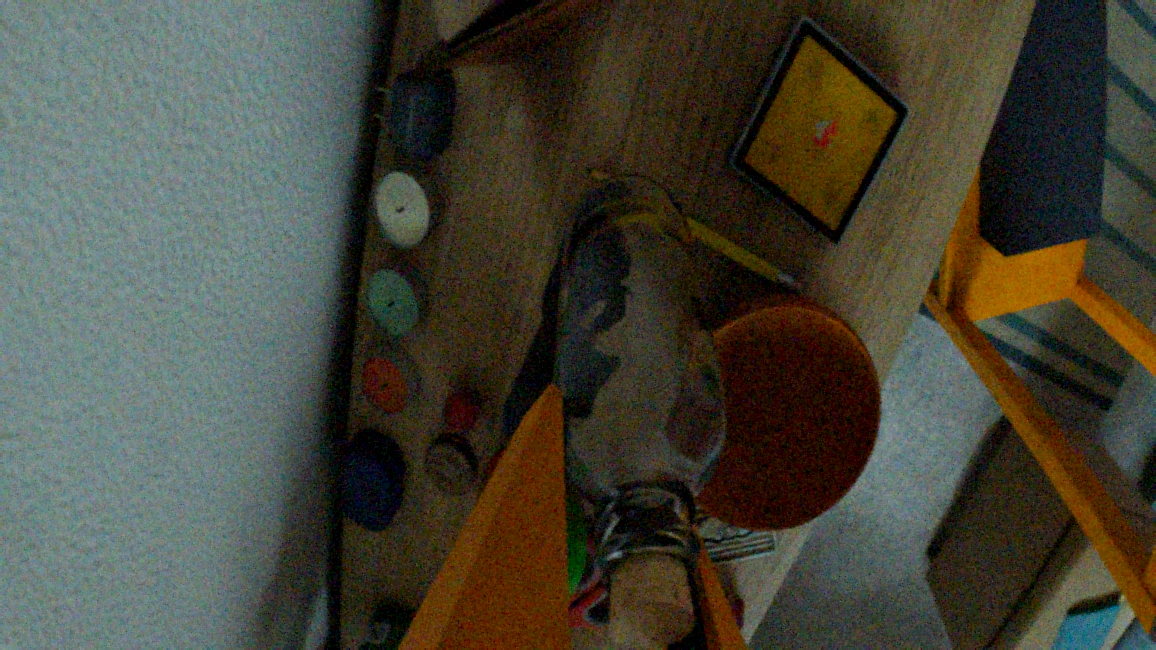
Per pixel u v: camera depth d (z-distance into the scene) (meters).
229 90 0.195
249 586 0.297
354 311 0.386
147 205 0.163
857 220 0.306
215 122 0.191
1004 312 1.000
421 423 0.370
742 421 0.335
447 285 0.337
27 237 0.110
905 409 1.236
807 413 0.327
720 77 0.290
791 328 0.313
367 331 0.352
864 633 1.460
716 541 0.370
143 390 0.178
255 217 0.237
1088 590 0.871
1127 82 0.967
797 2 0.275
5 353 0.105
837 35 0.278
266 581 0.321
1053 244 0.839
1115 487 0.969
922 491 1.300
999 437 1.242
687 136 0.300
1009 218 0.834
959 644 1.093
